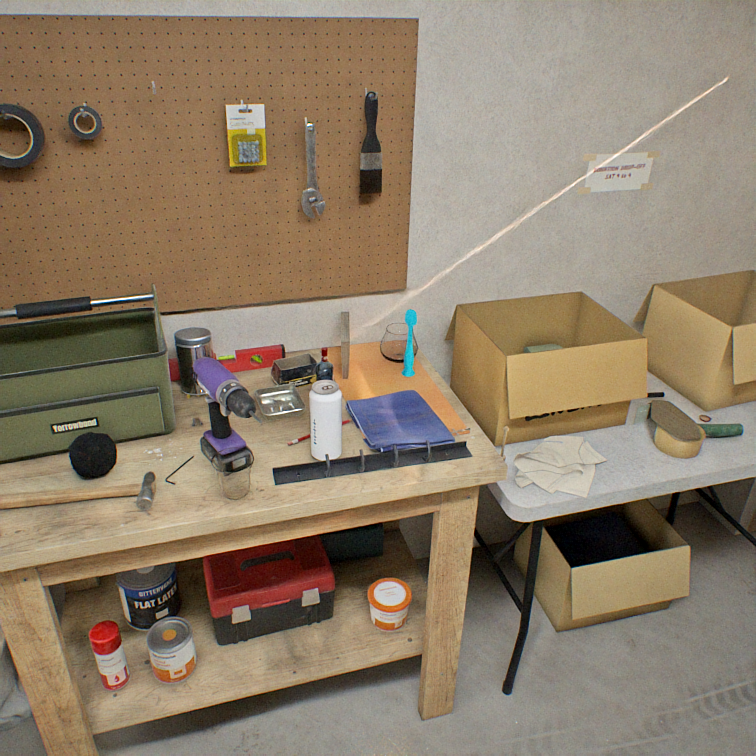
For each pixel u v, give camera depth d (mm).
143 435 1518
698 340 1902
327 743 1852
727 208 2091
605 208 1966
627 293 2138
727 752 1858
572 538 2314
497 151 1788
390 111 1633
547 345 1990
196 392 1671
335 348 1907
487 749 1849
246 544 1420
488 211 1863
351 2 1520
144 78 1452
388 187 1722
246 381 1748
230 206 1632
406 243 1810
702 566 2444
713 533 2591
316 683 2007
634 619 2235
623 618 2237
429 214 1818
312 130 1558
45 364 1598
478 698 1978
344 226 1738
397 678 2028
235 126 1504
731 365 1862
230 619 1767
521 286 2011
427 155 1738
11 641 1366
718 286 2125
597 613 2089
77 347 1607
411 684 2012
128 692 1692
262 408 1632
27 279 1579
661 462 1715
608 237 2017
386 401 1652
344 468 1448
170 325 1759
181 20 1420
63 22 1364
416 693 1987
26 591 1319
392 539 2168
